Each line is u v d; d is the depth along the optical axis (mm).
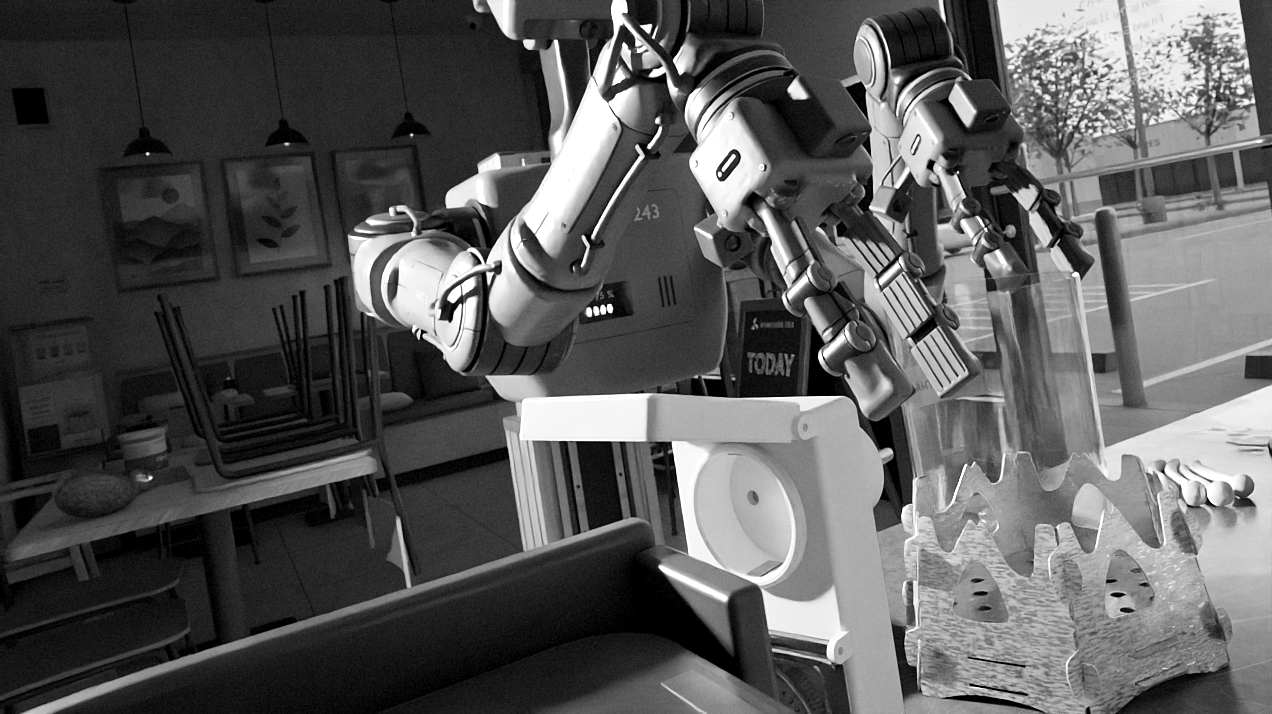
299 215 5991
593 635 192
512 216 1007
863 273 1025
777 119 446
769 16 4025
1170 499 350
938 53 751
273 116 5969
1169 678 329
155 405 4758
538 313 637
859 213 477
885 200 763
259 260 5854
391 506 2470
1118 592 385
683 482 318
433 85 6497
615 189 565
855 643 282
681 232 1099
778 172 427
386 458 2306
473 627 179
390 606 173
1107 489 418
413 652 173
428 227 964
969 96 676
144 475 2256
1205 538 472
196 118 5745
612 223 591
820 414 284
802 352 3383
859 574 287
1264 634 363
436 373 6127
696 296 1106
